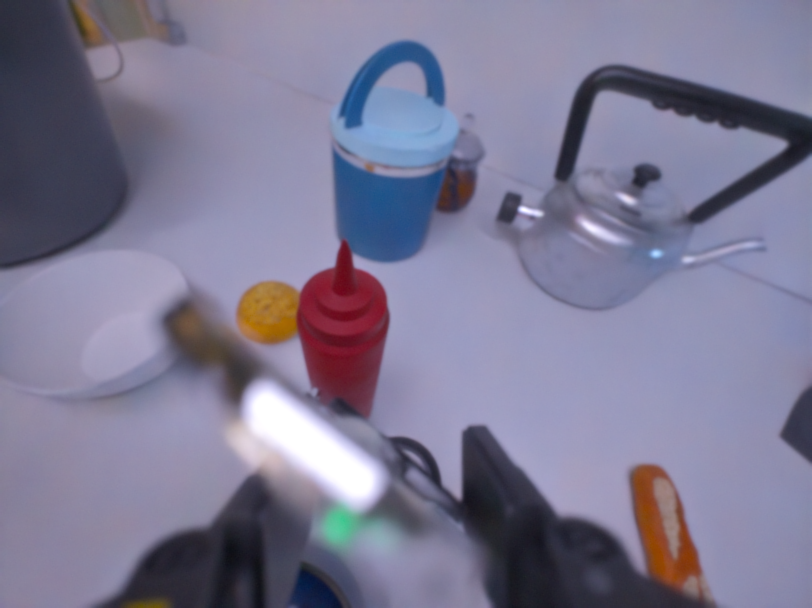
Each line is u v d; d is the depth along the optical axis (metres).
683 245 0.353
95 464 0.258
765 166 0.316
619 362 0.389
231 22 0.663
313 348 0.176
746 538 0.294
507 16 0.456
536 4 0.434
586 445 0.323
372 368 0.206
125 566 0.226
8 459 0.252
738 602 0.264
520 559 0.061
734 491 0.317
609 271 0.363
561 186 0.385
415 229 0.397
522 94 0.509
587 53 0.442
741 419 0.366
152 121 0.548
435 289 0.416
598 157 0.517
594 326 0.417
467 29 0.487
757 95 0.396
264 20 0.627
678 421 0.354
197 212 0.437
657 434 0.341
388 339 0.363
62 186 0.324
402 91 0.362
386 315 0.192
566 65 0.461
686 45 0.396
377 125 0.308
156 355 0.249
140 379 0.257
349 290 0.164
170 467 0.264
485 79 0.519
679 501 0.280
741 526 0.299
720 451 0.340
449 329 0.383
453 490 0.283
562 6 0.424
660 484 0.287
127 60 0.662
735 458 0.338
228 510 0.059
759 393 0.391
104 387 0.235
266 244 0.421
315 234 0.444
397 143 0.307
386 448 0.059
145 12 0.707
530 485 0.067
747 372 0.408
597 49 0.435
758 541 0.294
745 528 0.299
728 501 0.311
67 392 0.224
